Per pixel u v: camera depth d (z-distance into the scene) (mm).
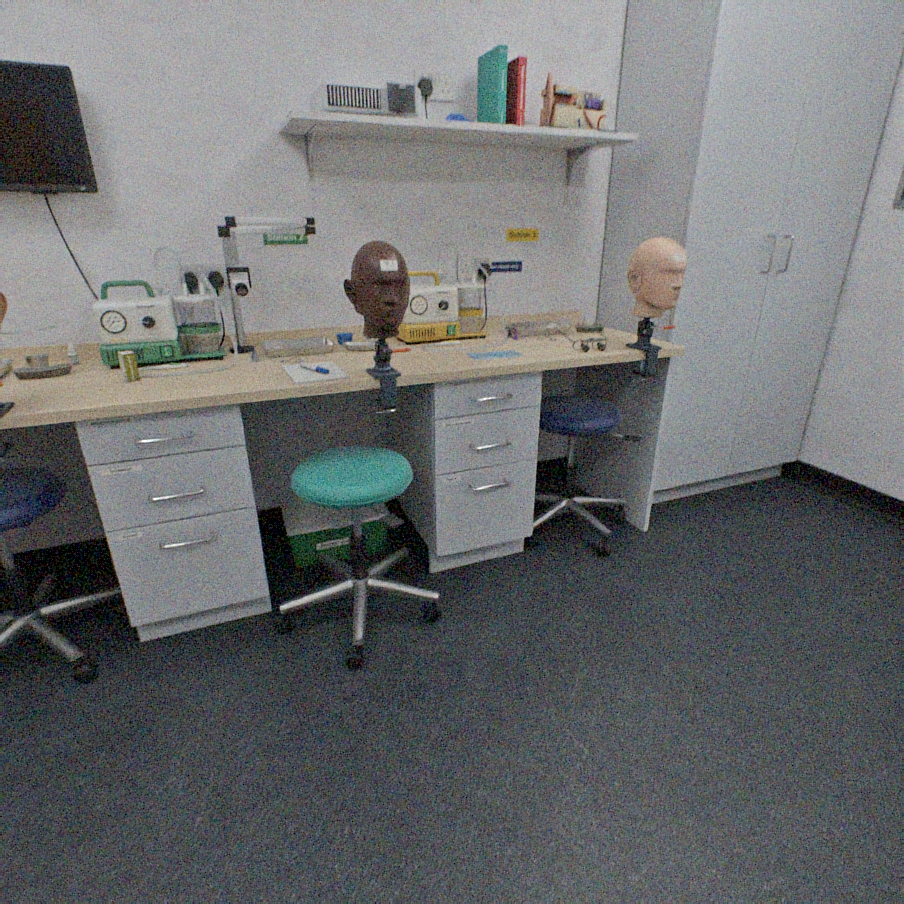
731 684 1489
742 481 2647
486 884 1037
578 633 1678
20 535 1907
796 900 1011
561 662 1566
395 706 1424
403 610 1781
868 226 2238
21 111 1471
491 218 2142
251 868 1065
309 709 1416
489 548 2036
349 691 1471
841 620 1729
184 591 1581
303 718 1390
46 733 1351
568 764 1269
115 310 1573
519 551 2098
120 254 1730
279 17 1670
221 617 1721
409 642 1644
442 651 1608
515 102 1835
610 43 2076
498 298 2273
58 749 1309
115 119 1609
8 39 1468
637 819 1150
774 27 1788
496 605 1803
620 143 2003
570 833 1124
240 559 1612
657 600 1825
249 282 1677
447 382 1662
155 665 1560
